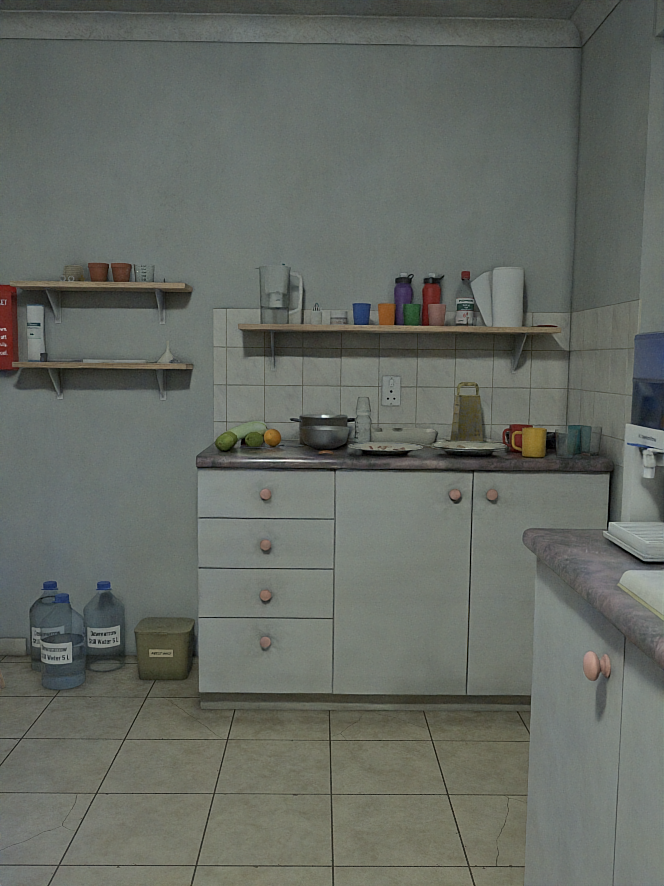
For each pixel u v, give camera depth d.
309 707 2.855
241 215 3.189
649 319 2.554
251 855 2.014
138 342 3.236
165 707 2.866
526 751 2.570
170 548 3.323
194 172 3.171
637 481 1.467
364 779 2.387
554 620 1.448
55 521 3.306
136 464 3.286
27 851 2.020
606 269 2.844
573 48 3.139
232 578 2.753
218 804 2.244
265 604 2.763
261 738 2.639
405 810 2.224
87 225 3.187
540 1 2.912
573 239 3.214
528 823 1.612
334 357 3.251
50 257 3.198
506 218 3.202
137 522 3.310
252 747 2.577
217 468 2.713
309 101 3.148
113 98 3.139
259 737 2.646
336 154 3.170
